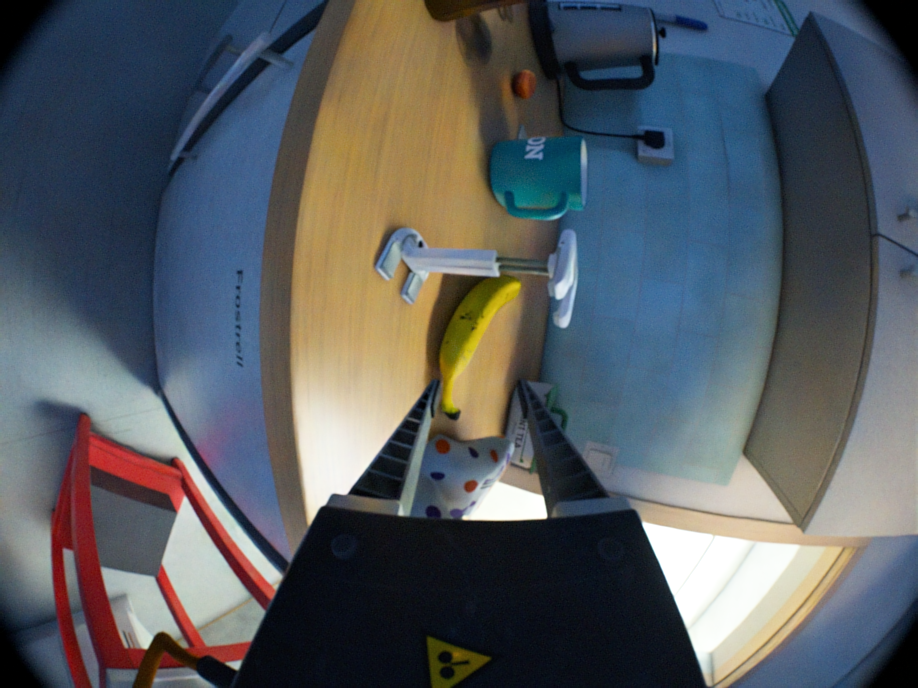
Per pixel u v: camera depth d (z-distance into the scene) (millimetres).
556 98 501
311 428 150
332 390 160
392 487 103
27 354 235
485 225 296
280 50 191
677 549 1916
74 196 286
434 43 159
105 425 458
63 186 247
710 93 390
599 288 615
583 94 547
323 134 117
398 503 87
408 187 182
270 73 181
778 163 349
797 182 294
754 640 420
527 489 744
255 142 189
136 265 507
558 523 61
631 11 240
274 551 283
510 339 438
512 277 317
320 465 158
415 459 116
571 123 579
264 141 181
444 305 253
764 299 428
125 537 350
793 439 301
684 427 546
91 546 155
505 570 51
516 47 285
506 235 353
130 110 330
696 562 1812
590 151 572
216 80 271
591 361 642
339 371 163
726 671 432
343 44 103
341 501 86
